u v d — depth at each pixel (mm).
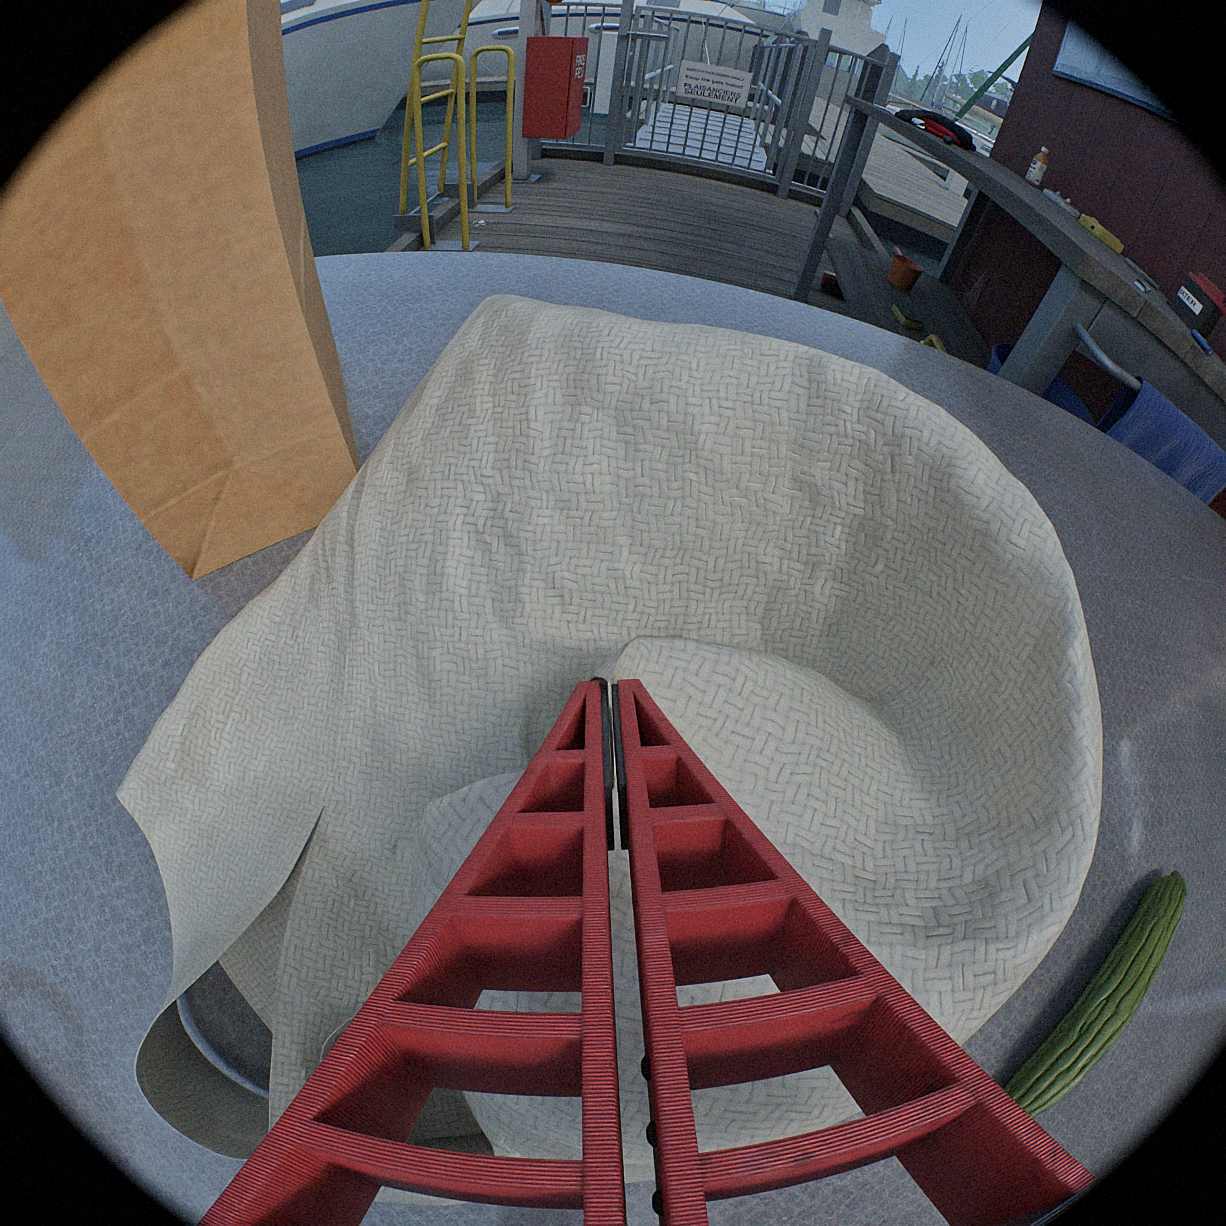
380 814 176
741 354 145
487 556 166
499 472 165
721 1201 112
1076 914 171
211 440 171
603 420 154
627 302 351
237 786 170
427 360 300
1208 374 351
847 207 2500
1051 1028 142
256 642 191
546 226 1944
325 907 142
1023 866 77
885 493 133
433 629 169
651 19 1646
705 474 152
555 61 1580
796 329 360
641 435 151
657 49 2358
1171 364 386
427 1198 75
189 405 152
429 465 171
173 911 141
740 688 116
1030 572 99
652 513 158
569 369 157
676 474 153
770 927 51
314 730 184
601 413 154
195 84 59
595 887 52
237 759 173
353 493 189
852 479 139
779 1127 65
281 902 155
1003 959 66
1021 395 380
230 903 142
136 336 116
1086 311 401
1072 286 389
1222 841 185
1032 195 559
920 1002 68
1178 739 224
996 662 111
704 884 67
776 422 143
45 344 87
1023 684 99
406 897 161
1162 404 380
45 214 55
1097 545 297
